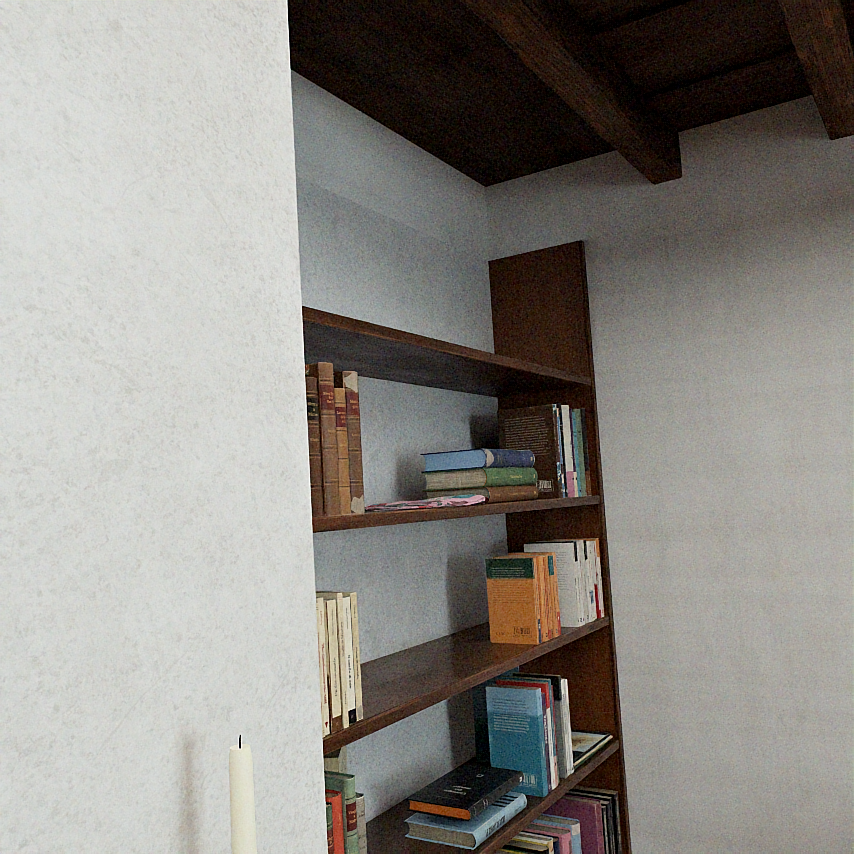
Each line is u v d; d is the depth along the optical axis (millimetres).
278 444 853
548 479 1937
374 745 1663
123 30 734
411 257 1962
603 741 2003
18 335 622
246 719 779
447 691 1408
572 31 1466
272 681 813
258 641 802
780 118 1937
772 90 1866
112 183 708
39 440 628
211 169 809
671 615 2024
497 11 1292
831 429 1853
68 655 632
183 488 742
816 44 1454
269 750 800
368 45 1586
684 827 1988
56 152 665
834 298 1861
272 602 823
